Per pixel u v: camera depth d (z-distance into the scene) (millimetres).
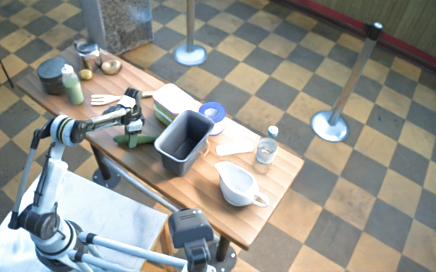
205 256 482
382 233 2066
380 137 2580
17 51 3026
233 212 1119
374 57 3235
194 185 1176
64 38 3168
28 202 1070
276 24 3474
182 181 1184
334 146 2502
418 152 2502
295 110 2713
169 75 2894
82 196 1100
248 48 3186
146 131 1314
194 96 2752
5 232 997
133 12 2811
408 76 3088
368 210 2171
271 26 3443
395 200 2224
